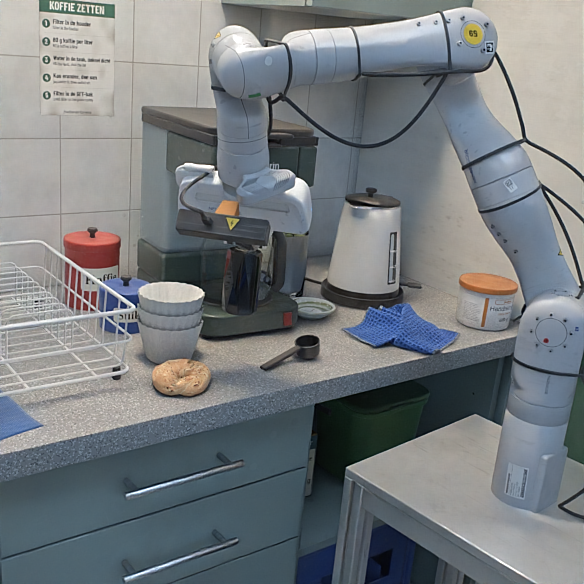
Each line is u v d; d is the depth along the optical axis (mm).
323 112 1890
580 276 1156
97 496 1143
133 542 1208
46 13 1448
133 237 1693
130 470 1163
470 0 1650
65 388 1179
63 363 1264
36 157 1518
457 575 1570
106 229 1651
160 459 1190
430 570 1917
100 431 1065
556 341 1104
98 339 1371
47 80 1485
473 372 1728
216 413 1175
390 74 1043
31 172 1521
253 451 1299
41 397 1145
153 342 1274
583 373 1112
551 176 1556
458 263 1778
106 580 1200
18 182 1513
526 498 1186
